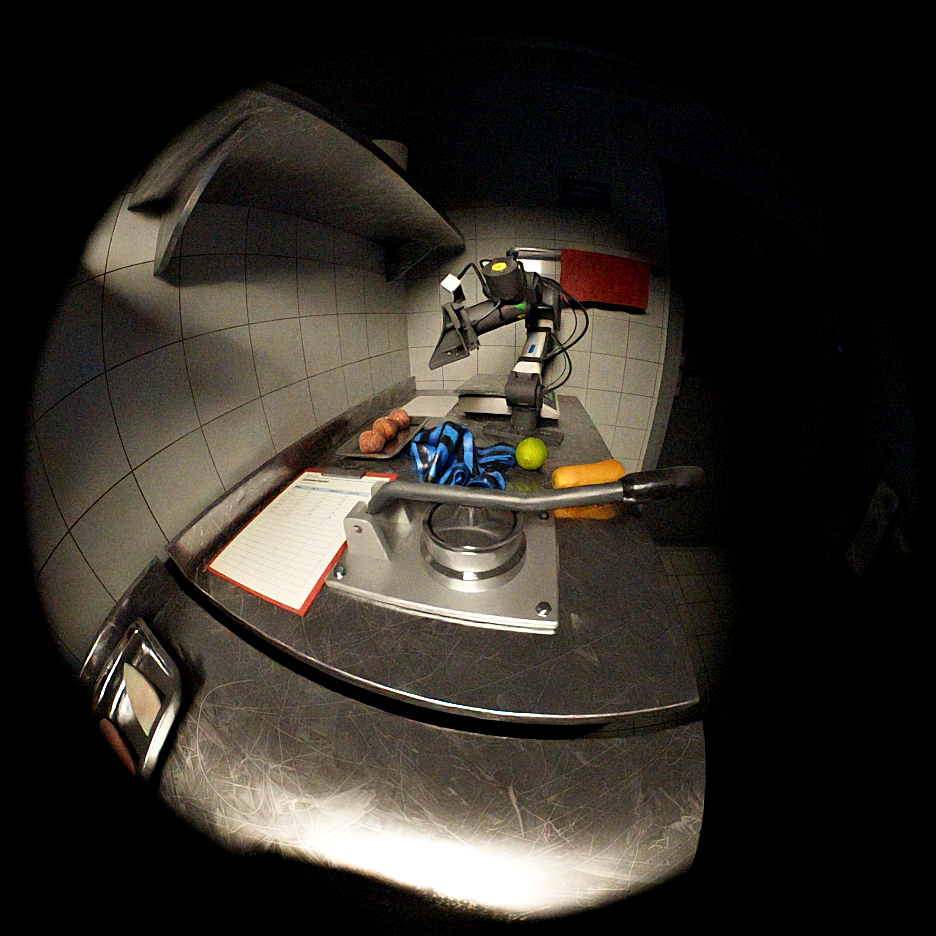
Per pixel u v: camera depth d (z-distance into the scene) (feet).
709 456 3.751
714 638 2.764
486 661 0.731
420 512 1.330
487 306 1.398
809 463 2.775
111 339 0.322
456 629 0.835
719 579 3.727
